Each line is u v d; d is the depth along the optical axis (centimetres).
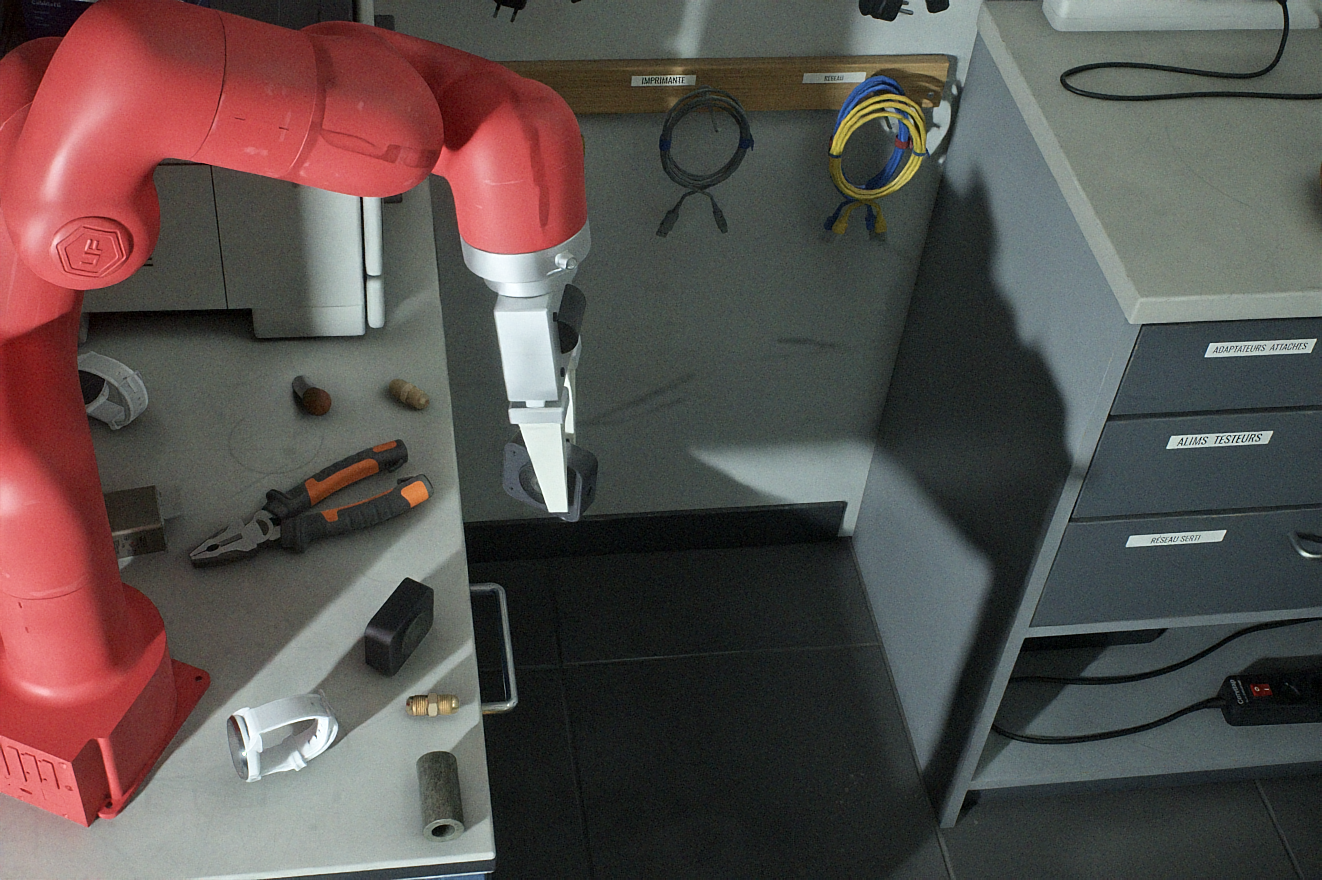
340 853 115.4
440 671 126.6
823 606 246.0
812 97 196.4
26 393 103.8
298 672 125.6
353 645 127.7
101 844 114.5
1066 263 173.4
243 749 114.4
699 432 235.6
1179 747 221.0
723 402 232.2
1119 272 160.8
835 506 249.2
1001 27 188.8
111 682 114.3
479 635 237.5
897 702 235.0
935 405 215.1
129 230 90.6
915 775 226.8
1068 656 230.2
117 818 116.0
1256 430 174.8
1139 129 176.8
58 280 91.5
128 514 131.1
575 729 227.8
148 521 130.7
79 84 85.2
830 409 236.2
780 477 244.5
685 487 243.1
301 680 125.1
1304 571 193.2
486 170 97.2
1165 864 220.1
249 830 116.1
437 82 101.7
